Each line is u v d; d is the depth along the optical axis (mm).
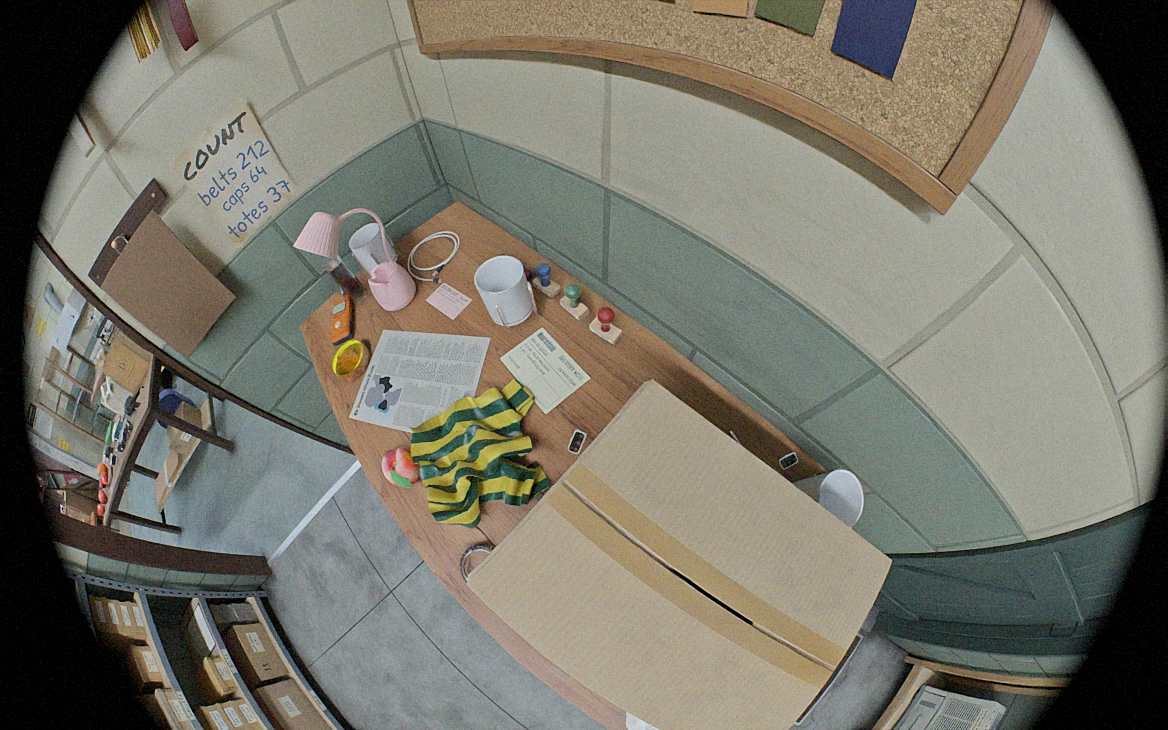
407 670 846
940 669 458
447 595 1048
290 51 273
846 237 245
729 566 247
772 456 512
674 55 213
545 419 551
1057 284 80
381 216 745
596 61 283
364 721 639
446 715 751
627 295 613
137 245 175
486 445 469
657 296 548
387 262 624
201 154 244
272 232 504
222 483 1137
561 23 248
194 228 314
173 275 288
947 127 103
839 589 221
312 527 1120
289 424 808
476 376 589
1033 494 141
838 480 400
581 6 218
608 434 310
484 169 641
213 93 190
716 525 266
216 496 1085
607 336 606
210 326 423
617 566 252
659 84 265
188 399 1289
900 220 191
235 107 252
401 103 571
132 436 499
